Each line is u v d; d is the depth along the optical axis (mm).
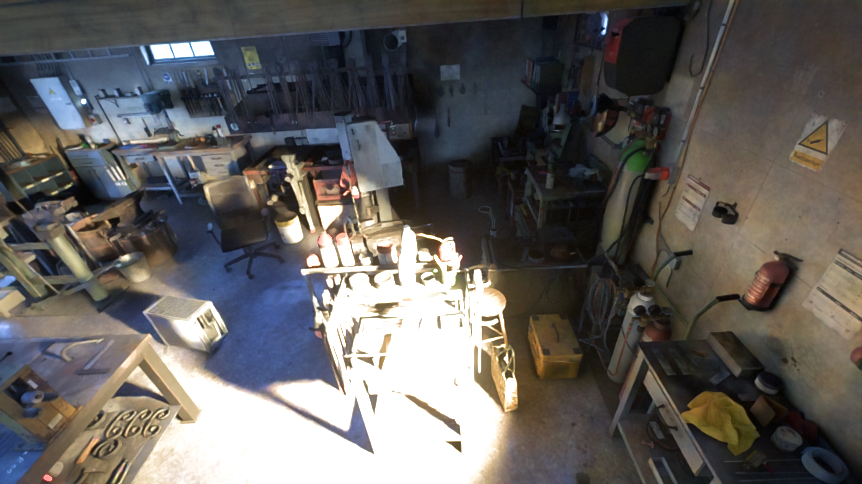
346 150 3603
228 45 5115
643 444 2062
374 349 1861
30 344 2184
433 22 2146
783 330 1599
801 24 1453
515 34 5019
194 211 5553
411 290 1876
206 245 4662
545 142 4144
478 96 5481
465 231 4541
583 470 2152
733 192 1839
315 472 2239
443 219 4837
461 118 5666
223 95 3947
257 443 2418
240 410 2633
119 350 2109
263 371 2915
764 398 1489
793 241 1532
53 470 2149
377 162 3630
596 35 3624
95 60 5233
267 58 5205
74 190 5951
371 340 2007
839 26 1315
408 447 2332
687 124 2131
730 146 1844
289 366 2941
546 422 2412
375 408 2365
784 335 1595
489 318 3095
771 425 1483
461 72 5294
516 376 2725
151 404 2489
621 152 2435
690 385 1656
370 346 1974
